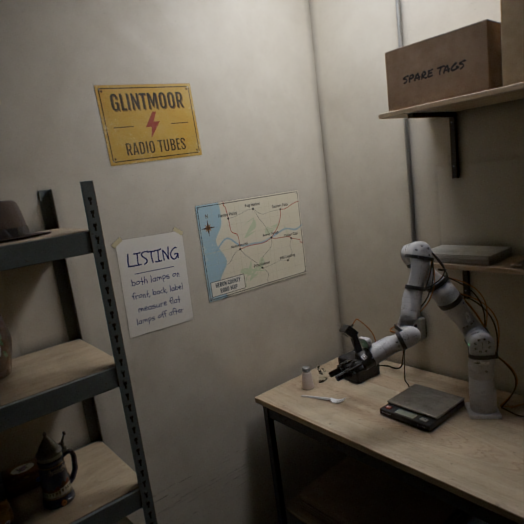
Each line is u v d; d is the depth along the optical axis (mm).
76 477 1637
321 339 2648
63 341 1779
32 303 1703
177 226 2043
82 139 1773
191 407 2148
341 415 2017
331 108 2456
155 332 2012
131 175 1900
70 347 1699
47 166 1703
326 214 2606
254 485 2413
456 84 1626
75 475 1568
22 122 1644
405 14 2040
